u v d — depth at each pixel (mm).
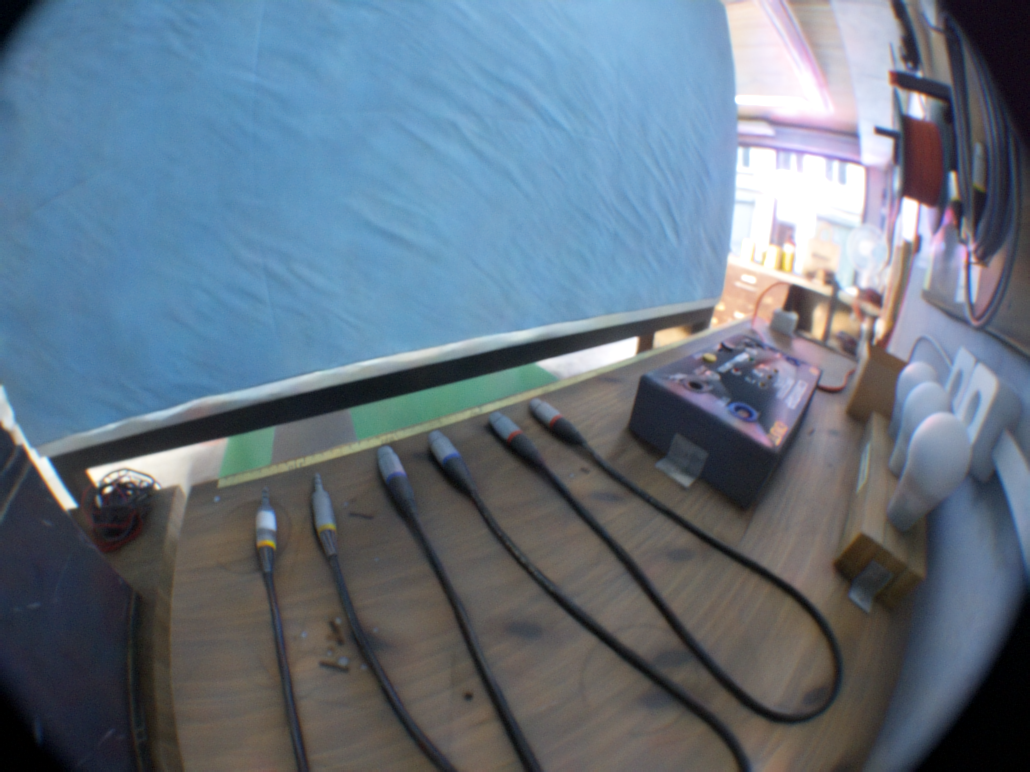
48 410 189
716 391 284
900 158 170
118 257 216
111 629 85
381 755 86
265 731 80
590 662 139
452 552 217
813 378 303
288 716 92
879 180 1115
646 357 511
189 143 217
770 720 68
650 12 366
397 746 93
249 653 123
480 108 362
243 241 302
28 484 61
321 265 363
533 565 201
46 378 181
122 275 227
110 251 206
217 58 181
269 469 278
